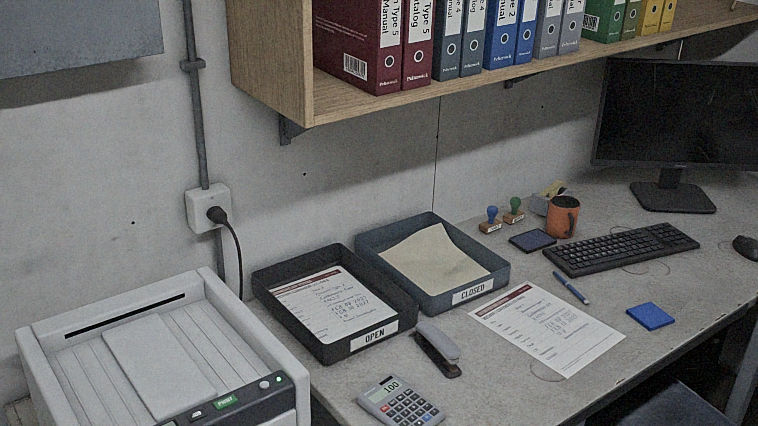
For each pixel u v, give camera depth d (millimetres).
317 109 1282
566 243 1927
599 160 2113
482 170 2050
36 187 1304
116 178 1390
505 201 2176
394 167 1833
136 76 1332
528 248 1880
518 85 1994
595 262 1808
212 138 1482
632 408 1768
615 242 1896
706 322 1635
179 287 1405
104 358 1281
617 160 2112
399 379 1419
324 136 1656
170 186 1468
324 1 1399
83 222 1386
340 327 1576
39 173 1296
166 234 1509
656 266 1838
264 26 1271
